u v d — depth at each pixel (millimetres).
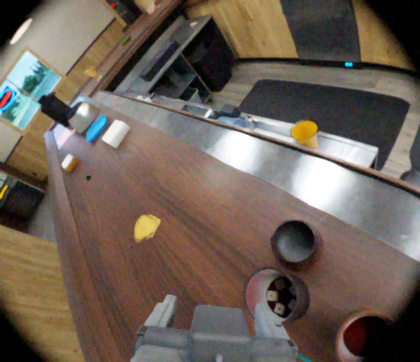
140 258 590
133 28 2469
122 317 529
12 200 4432
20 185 4439
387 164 1236
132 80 2355
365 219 357
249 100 2247
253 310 290
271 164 523
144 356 104
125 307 539
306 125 707
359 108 1503
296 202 418
